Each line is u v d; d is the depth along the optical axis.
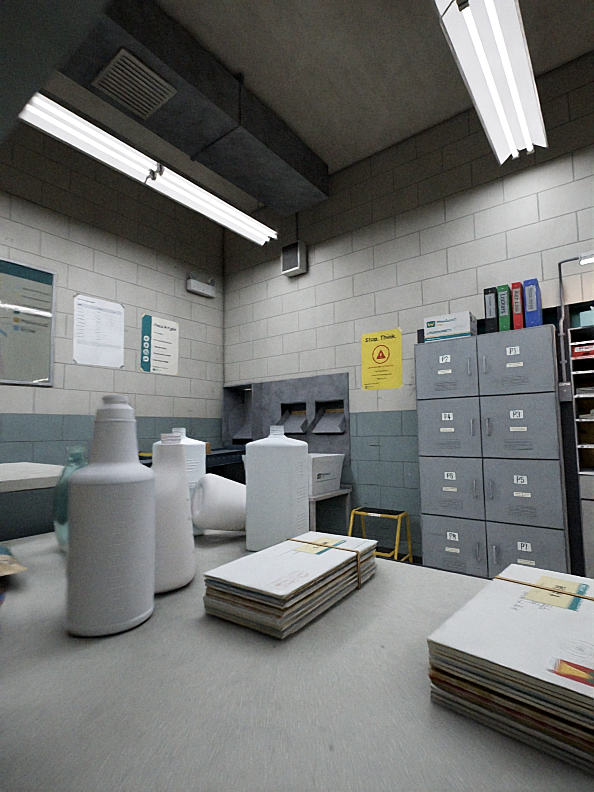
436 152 3.100
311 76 2.674
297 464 0.661
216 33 2.377
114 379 3.452
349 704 0.291
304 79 2.696
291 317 3.898
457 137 3.007
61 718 0.281
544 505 2.260
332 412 3.735
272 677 0.324
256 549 0.661
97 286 3.384
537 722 0.248
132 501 0.415
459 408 2.571
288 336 3.908
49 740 0.261
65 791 0.223
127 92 2.333
